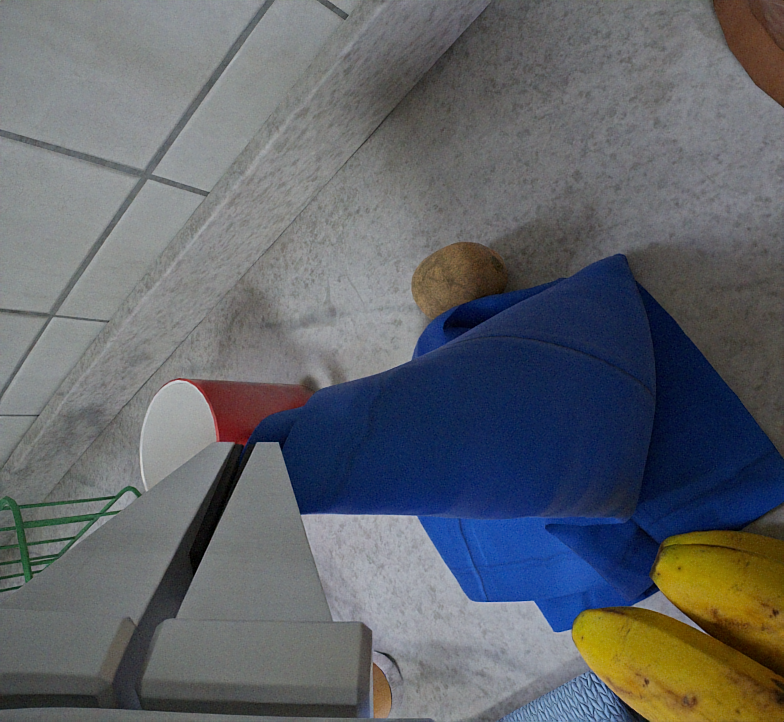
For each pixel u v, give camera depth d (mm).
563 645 290
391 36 341
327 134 382
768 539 227
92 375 496
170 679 71
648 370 232
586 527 268
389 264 381
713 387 255
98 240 405
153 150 362
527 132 329
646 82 291
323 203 423
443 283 296
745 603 188
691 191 274
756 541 227
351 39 334
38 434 539
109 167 360
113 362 493
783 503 240
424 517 324
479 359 195
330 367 404
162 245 433
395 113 389
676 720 178
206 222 404
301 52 348
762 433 241
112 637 76
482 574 311
